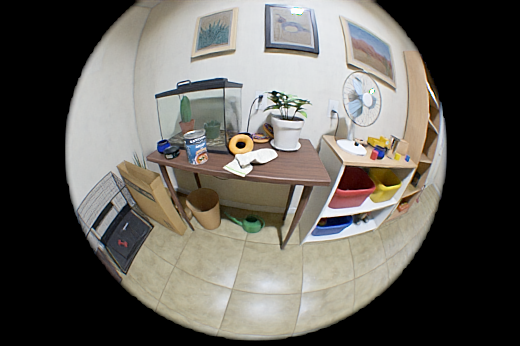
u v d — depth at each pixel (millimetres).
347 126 709
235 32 542
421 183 412
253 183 1016
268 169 470
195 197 956
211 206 1050
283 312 237
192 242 760
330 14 358
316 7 355
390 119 581
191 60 673
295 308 255
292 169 470
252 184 1022
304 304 273
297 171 458
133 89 812
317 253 680
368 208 562
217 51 613
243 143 610
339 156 485
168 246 651
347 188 781
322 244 748
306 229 750
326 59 557
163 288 256
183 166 475
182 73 721
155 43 585
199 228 906
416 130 361
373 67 453
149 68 706
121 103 697
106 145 574
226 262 650
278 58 617
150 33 512
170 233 777
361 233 716
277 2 396
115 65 399
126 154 875
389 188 480
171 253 601
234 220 932
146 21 389
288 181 422
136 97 850
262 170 464
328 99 668
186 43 608
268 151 586
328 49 520
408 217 490
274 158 544
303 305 266
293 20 453
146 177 688
